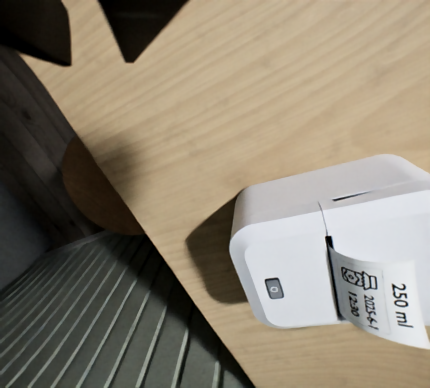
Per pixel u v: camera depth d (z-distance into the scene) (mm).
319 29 125
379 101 136
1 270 1223
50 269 1287
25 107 1130
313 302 142
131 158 176
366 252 122
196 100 151
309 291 139
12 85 1092
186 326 560
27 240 1364
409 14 121
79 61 150
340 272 124
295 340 239
